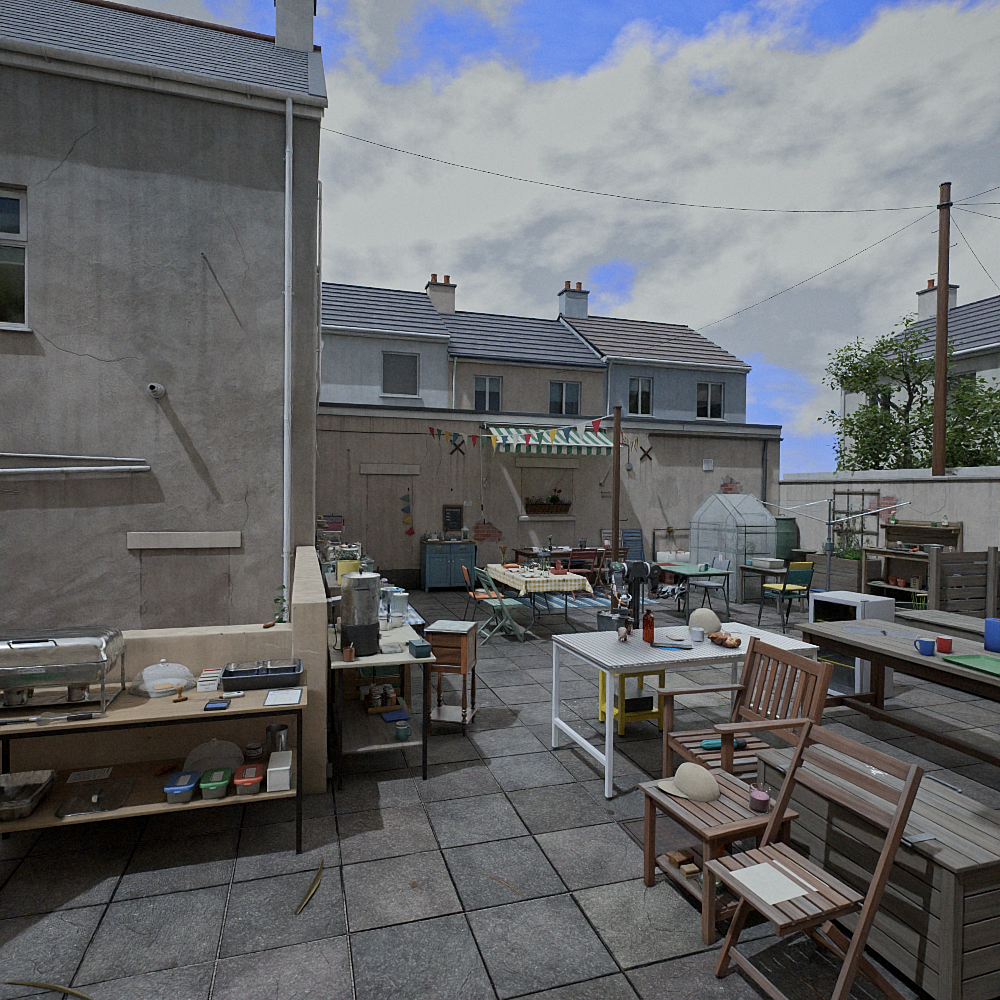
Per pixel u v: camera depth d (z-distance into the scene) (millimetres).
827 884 2059
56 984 2194
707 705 5168
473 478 11333
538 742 4363
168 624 6655
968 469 11910
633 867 2915
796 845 2684
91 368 6398
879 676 4846
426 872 2860
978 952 2076
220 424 6763
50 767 3207
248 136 6787
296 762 3304
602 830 3232
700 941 2438
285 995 2157
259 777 2964
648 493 12389
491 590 11065
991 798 3623
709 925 2415
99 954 2338
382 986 2202
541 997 2162
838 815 2473
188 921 2521
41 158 6234
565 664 6350
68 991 2146
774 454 13254
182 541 6663
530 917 2569
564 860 2965
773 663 3433
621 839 3150
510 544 11566
